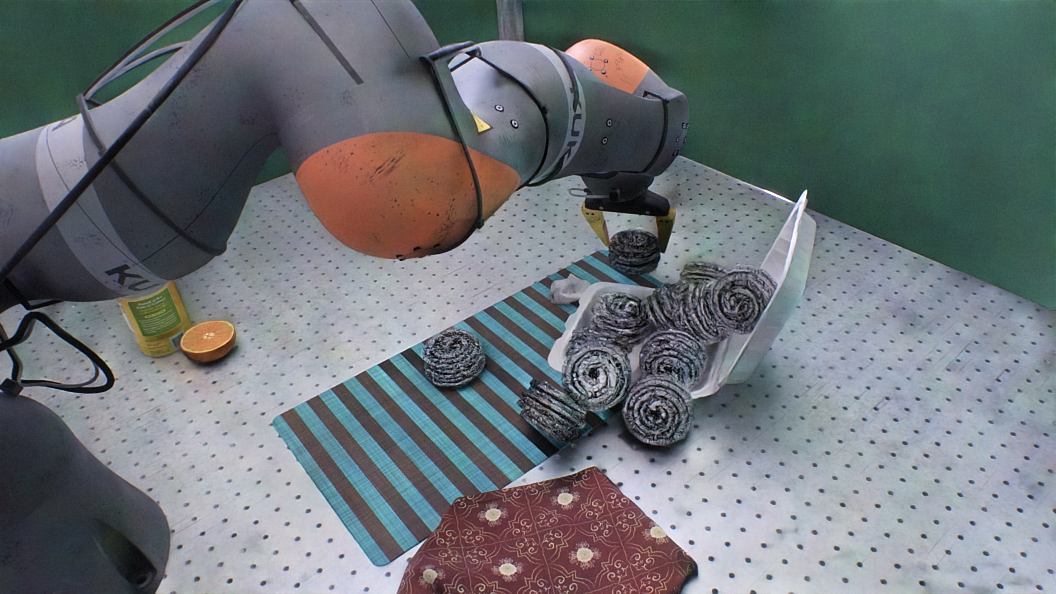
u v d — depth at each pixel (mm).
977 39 956
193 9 535
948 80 1006
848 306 1057
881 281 1099
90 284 533
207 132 522
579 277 1147
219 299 1159
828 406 907
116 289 547
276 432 925
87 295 545
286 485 862
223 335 1035
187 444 917
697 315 915
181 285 1195
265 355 1045
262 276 1202
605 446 881
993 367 943
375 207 522
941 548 744
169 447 915
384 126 510
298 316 1112
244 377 1010
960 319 1020
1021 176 984
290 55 514
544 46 731
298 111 520
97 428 948
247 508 839
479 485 840
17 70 1127
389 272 1191
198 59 506
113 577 714
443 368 943
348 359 1028
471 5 1595
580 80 720
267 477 868
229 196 556
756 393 932
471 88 649
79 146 507
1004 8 917
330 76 509
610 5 1429
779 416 899
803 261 803
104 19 1173
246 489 856
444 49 547
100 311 1151
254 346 1062
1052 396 897
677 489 822
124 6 1183
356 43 512
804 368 966
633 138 783
